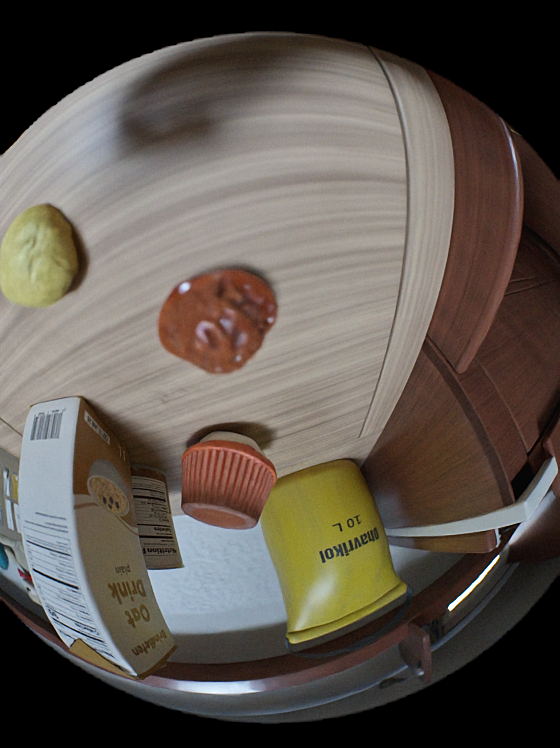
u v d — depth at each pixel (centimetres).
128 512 13.8
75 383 11.0
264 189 6.9
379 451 35.8
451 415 16.0
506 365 13.7
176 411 15.8
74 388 11.3
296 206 7.7
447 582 35.9
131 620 5.7
